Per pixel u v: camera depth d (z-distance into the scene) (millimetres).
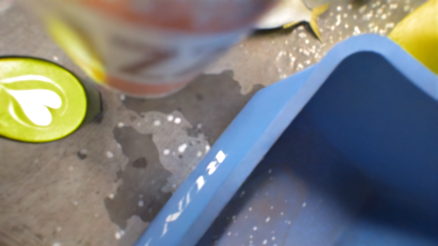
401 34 386
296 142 393
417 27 369
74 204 342
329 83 259
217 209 172
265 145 175
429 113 212
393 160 315
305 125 393
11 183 328
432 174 293
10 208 331
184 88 356
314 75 178
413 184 342
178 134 361
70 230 345
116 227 356
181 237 169
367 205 417
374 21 406
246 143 221
